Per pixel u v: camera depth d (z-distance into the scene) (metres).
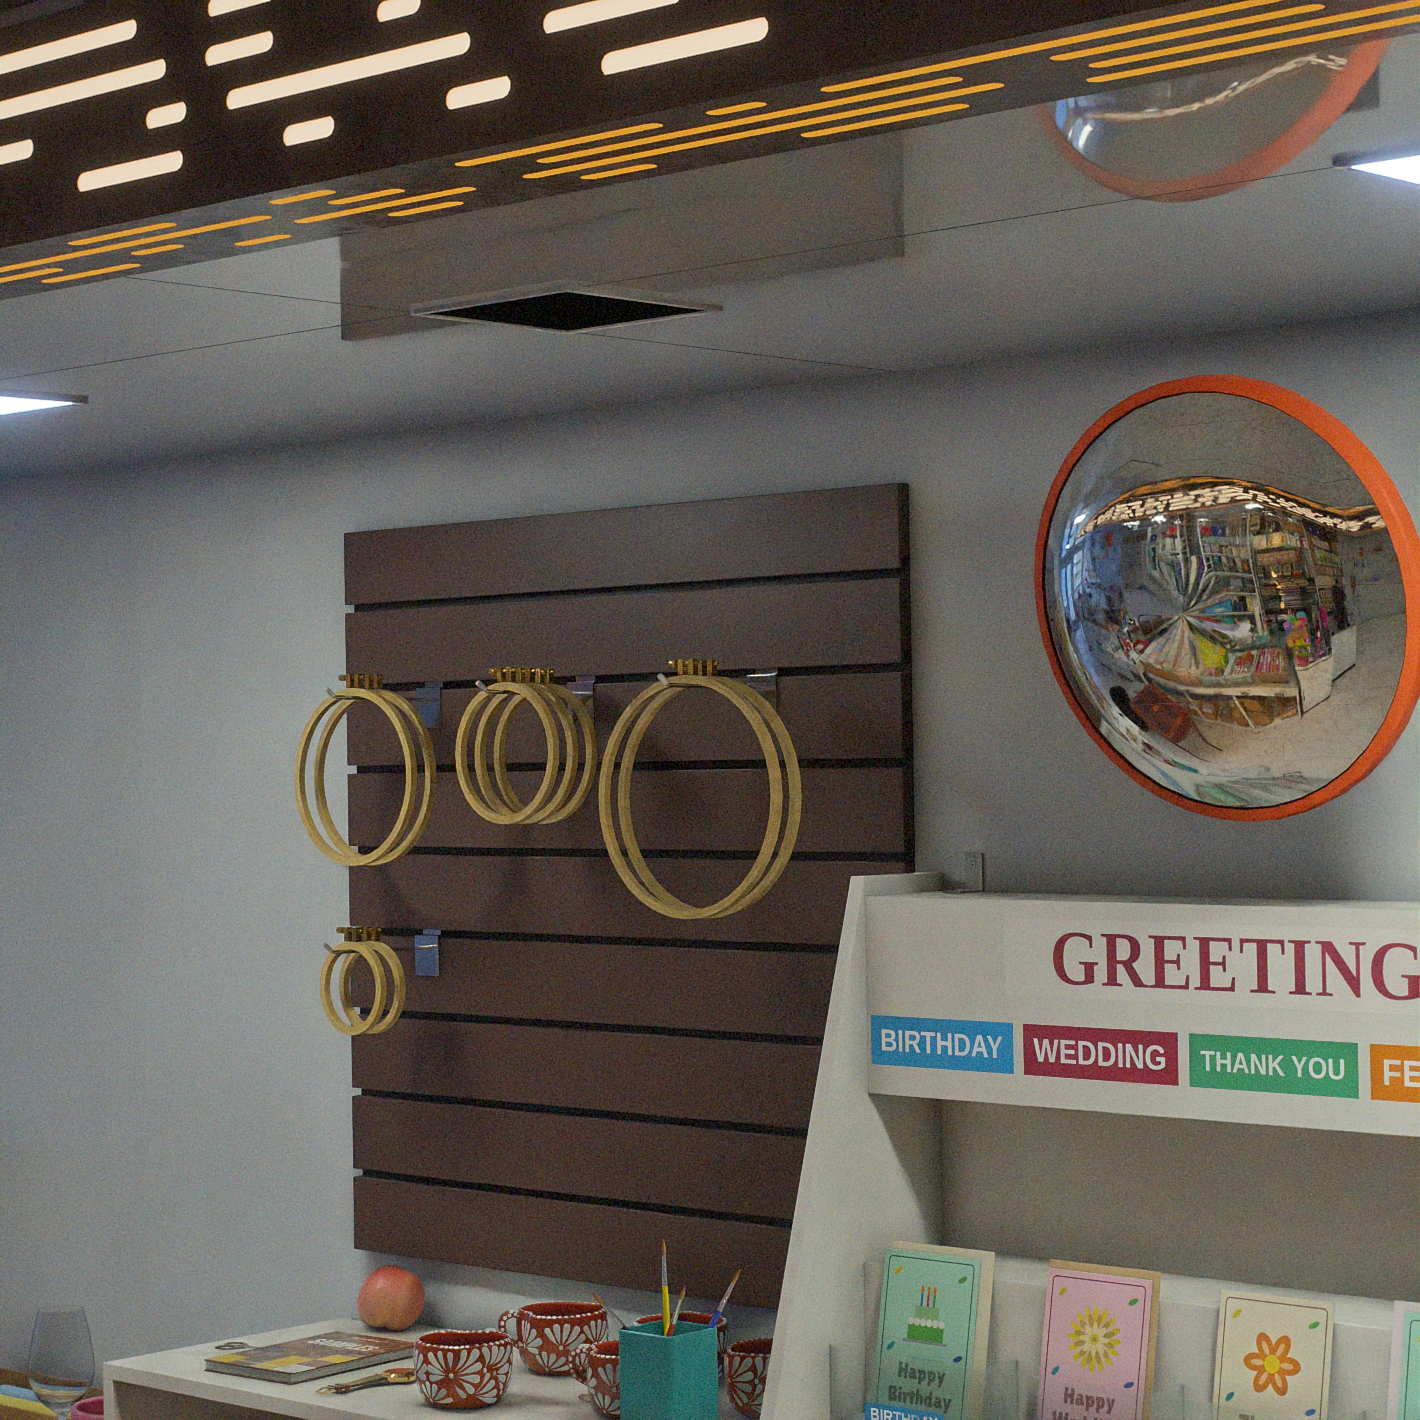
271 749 4.042
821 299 2.798
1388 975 2.789
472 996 3.759
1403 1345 2.760
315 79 2.177
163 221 2.315
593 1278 3.620
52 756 4.364
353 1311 3.933
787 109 1.948
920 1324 3.119
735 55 1.904
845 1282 3.164
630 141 2.059
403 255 2.515
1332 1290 2.963
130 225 2.330
